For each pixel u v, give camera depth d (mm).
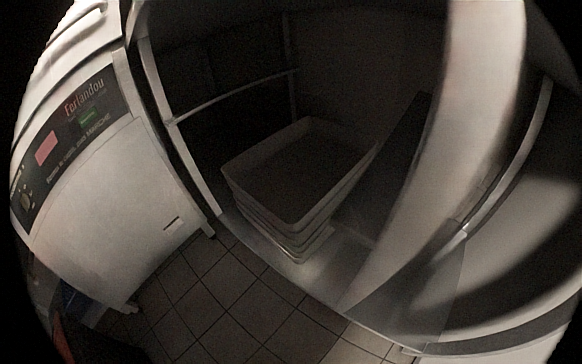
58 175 149
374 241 135
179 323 525
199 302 607
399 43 381
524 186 261
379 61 461
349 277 499
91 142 238
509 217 309
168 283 650
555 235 92
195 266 724
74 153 191
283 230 402
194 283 665
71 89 115
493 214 420
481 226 481
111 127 281
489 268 318
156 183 469
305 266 533
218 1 197
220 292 647
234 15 377
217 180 821
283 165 575
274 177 540
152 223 495
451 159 61
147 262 505
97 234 304
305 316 584
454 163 61
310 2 338
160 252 553
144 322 483
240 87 471
